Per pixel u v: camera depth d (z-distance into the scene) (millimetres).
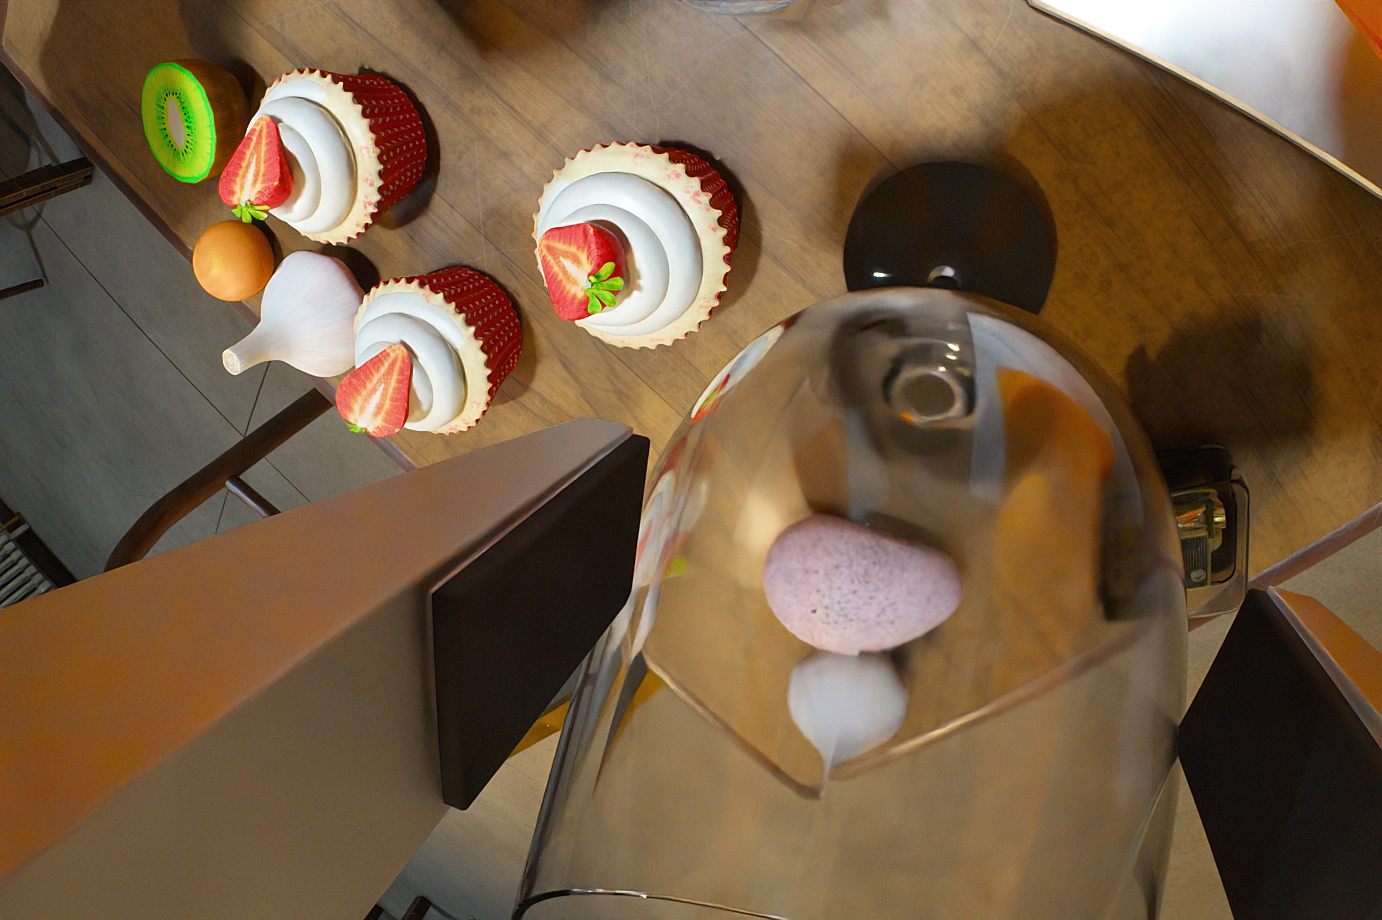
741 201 247
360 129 235
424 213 292
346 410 256
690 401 298
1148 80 183
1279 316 202
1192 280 208
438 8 242
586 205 210
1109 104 191
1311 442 217
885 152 223
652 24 224
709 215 214
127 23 286
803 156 232
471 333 269
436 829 1645
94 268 1585
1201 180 192
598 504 59
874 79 212
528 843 1489
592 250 193
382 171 248
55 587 2801
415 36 250
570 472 57
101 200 1444
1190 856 865
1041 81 195
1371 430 206
